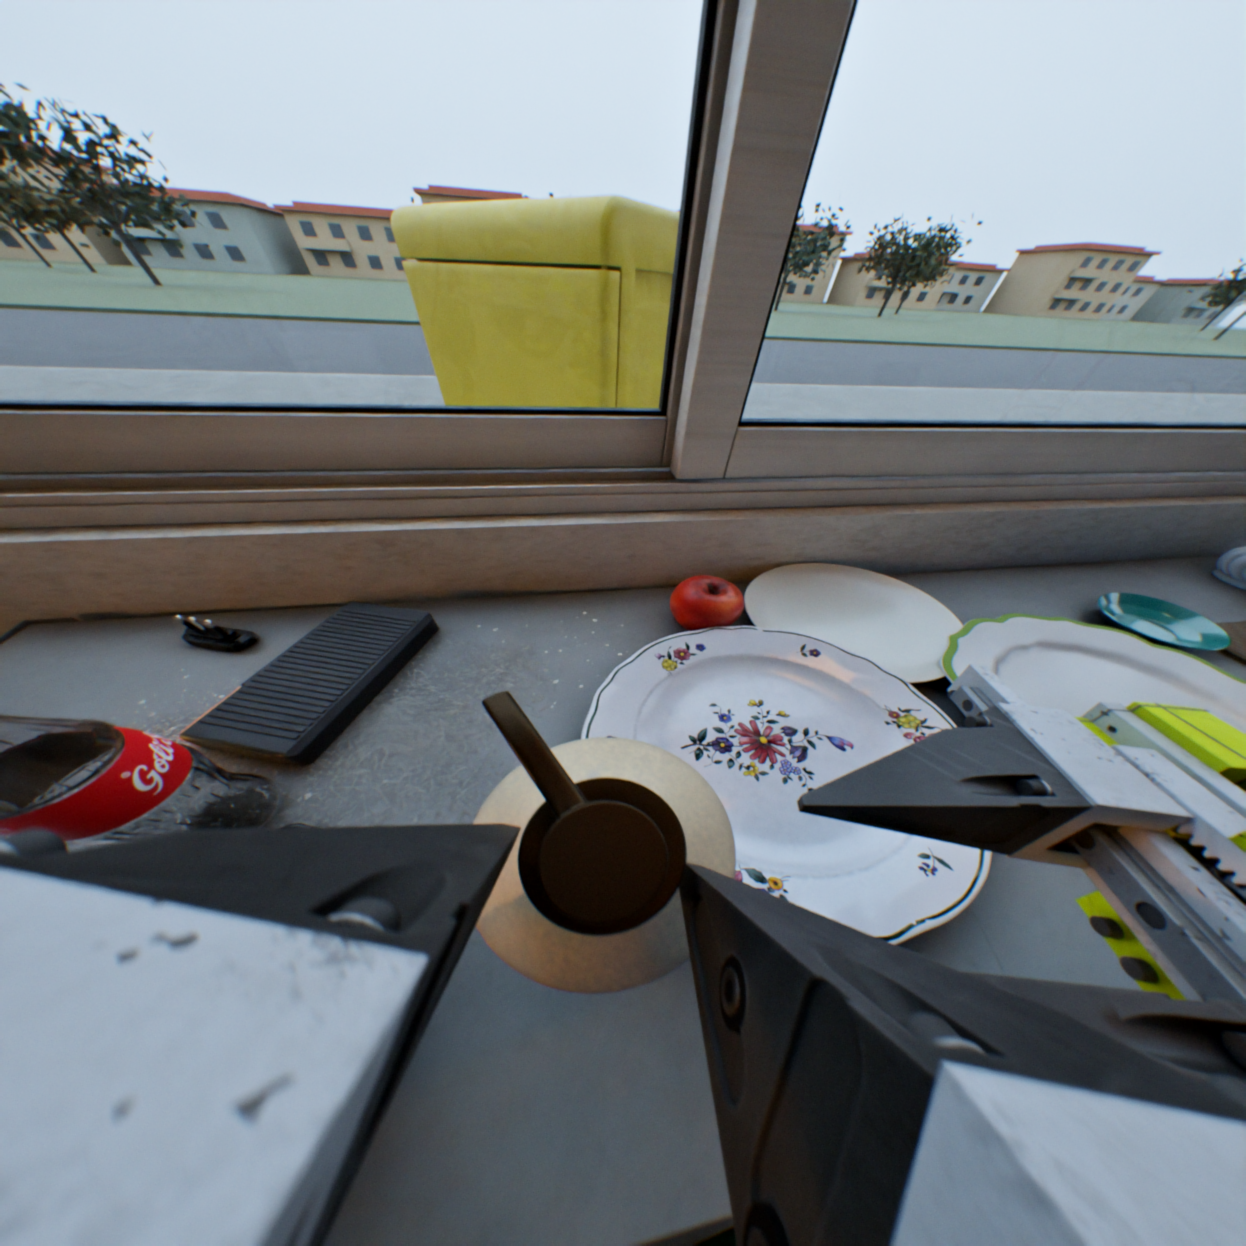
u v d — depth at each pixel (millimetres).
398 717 289
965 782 112
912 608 407
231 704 266
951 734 127
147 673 309
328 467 350
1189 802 98
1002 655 349
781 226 239
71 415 292
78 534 311
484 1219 137
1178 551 555
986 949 201
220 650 331
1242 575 476
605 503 372
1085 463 432
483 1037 170
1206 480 475
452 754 269
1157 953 98
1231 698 323
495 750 273
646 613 394
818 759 270
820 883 207
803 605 405
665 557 416
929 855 217
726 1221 561
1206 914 87
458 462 364
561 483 382
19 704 283
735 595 346
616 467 421
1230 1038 64
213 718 258
